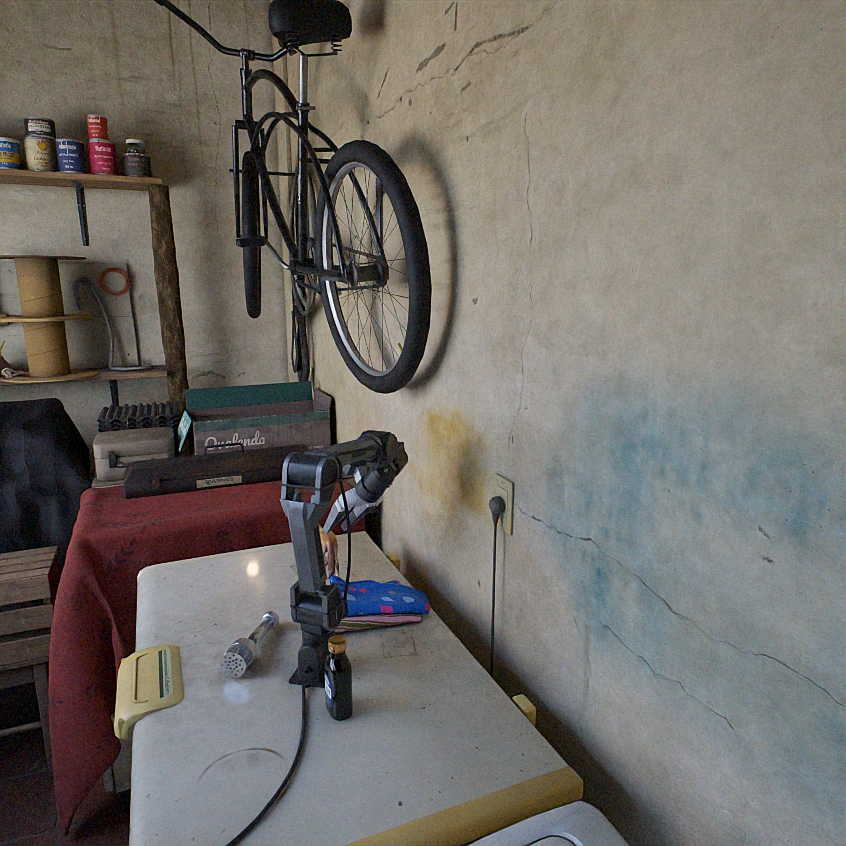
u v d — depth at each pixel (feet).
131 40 9.072
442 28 4.680
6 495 7.192
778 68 2.296
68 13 8.720
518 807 3.024
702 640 2.875
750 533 2.585
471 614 5.125
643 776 3.338
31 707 8.185
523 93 3.794
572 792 3.150
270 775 3.196
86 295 9.451
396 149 5.711
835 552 2.261
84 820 6.474
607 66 3.111
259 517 6.423
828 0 2.112
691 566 2.897
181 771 3.226
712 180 2.602
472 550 5.002
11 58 8.574
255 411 8.737
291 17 5.265
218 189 9.927
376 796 3.064
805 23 2.190
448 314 5.021
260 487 7.236
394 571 5.456
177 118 9.503
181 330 9.462
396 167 4.771
